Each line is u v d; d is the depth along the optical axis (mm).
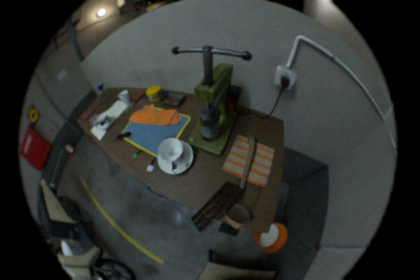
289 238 595
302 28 129
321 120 361
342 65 116
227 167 380
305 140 513
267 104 470
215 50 164
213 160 396
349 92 165
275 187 335
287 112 447
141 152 418
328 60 155
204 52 171
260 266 615
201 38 316
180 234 857
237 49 315
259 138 437
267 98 444
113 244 680
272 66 314
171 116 498
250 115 503
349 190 256
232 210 288
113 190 1049
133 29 287
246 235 832
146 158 404
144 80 626
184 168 364
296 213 705
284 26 161
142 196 1042
